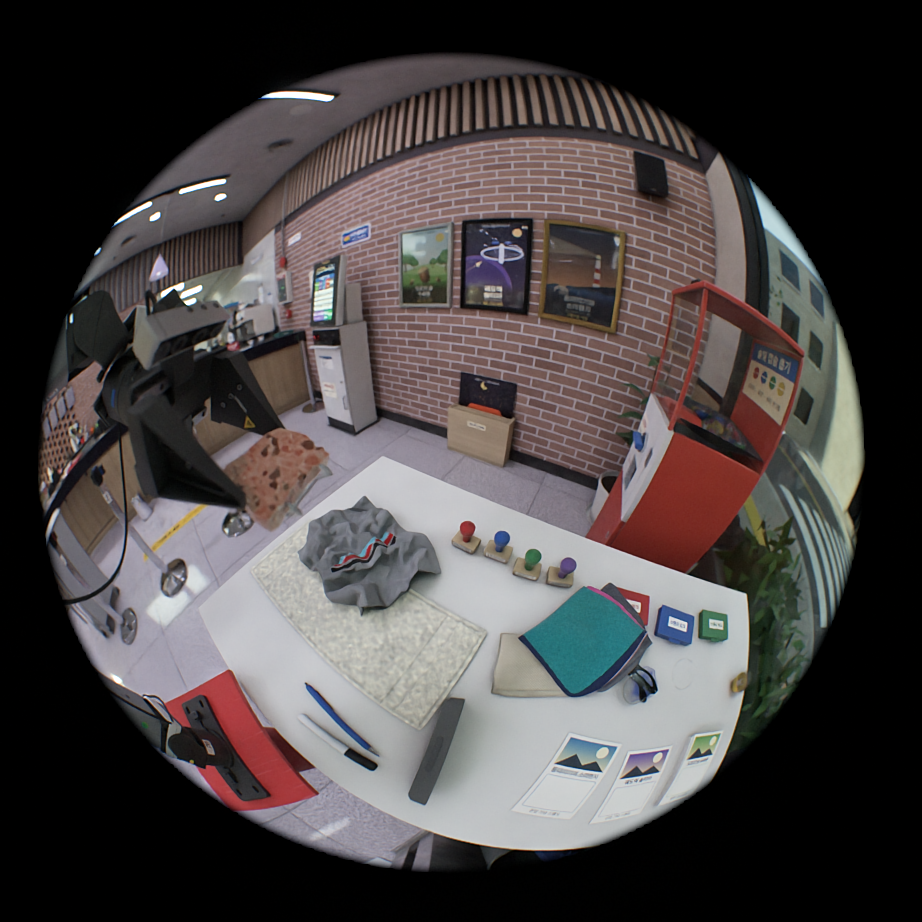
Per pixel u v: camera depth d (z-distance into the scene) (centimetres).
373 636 31.0
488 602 36.7
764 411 33.8
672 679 19.6
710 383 76.9
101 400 5.7
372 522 45.3
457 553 44.5
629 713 17.8
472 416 176.6
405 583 37.1
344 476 175.5
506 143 62.2
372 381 229.4
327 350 182.5
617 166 45.0
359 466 185.1
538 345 139.1
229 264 222.6
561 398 149.0
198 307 9.7
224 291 329.4
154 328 5.9
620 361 117.0
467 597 37.5
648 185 39.8
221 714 11.7
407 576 38.7
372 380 228.7
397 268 153.2
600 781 8.9
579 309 113.9
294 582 36.5
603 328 111.4
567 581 37.3
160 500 133.8
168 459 10.1
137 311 6.3
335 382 197.6
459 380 181.8
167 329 6.9
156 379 8.8
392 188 111.1
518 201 90.4
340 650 28.5
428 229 124.6
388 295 170.4
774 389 27.7
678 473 52.1
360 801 24.4
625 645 24.5
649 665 23.4
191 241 128.9
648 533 65.5
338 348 174.5
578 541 45.9
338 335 167.9
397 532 46.0
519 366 152.9
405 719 21.1
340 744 15.9
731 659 15.9
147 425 6.9
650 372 109.5
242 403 17.6
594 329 116.0
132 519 105.5
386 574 39.0
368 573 38.7
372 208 127.7
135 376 7.9
